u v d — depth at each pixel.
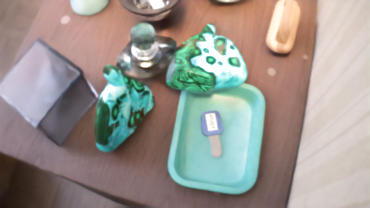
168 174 0.400
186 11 0.479
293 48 0.459
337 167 0.265
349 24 0.320
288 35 0.420
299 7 0.484
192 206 0.387
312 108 0.400
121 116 0.358
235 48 0.425
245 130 0.414
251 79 0.442
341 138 0.275
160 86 0.439
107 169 0.402
